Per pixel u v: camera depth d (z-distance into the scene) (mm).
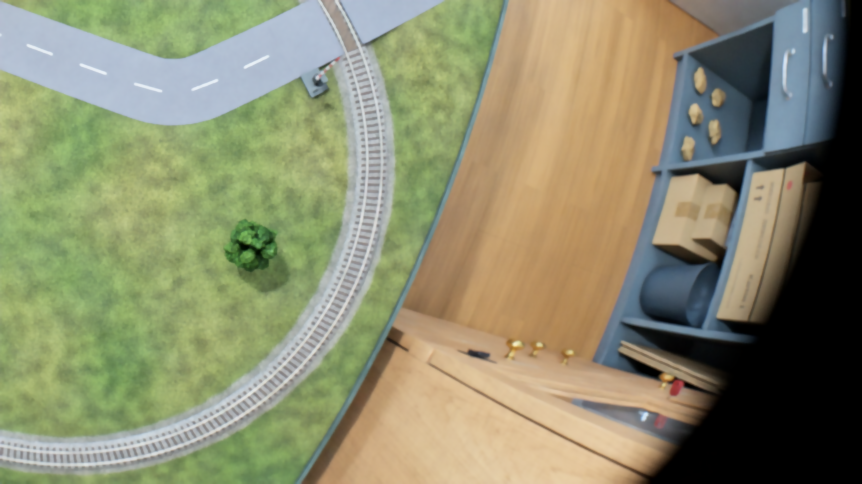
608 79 1516
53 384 581
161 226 633
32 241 627
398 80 677
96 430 565
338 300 604
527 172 1447
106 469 549
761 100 1357
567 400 436
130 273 619
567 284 1349
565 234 1392
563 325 1313
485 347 797
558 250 1380
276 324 602
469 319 1338
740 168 1068
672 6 1583
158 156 654
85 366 588
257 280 617
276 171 650
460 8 702
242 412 567
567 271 1360
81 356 591
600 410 396
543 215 1411
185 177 648
